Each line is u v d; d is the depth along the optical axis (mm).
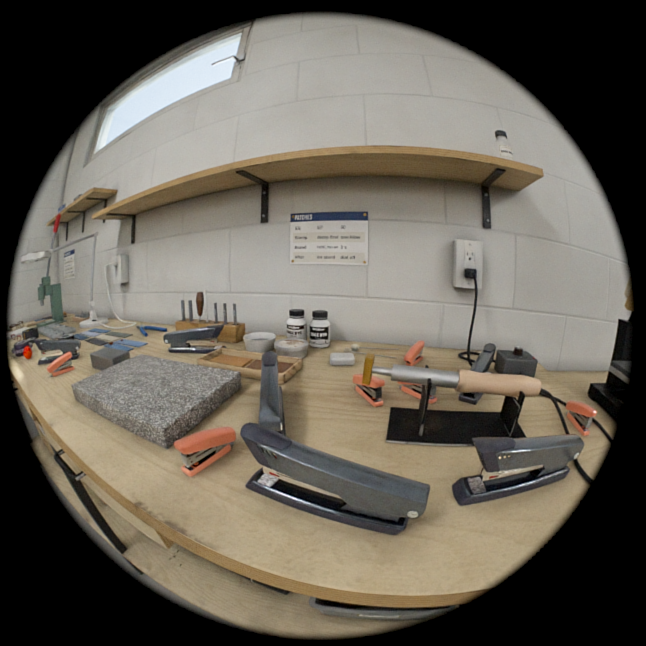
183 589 481
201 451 256
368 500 187
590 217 476
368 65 564
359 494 189
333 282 748
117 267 924
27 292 967
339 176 678
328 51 576
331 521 199
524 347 633
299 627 414
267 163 564
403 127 600
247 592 536
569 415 292
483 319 656
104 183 940
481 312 654
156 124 797
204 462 257
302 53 597
